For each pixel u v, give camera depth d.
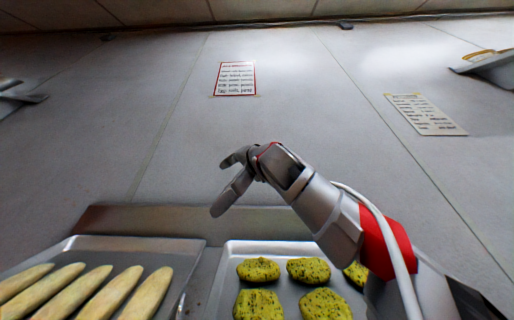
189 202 0.462
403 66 0.892
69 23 1.557
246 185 0.209
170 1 1.318
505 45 0.994
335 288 0.269
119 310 0.237
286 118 0.668
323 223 0.116
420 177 0.476
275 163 0.164
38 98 0.830
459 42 1.054
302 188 0.138
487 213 0.406
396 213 0.417
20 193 0.507
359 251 0.102
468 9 1.415
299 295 0.258
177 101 0.784
